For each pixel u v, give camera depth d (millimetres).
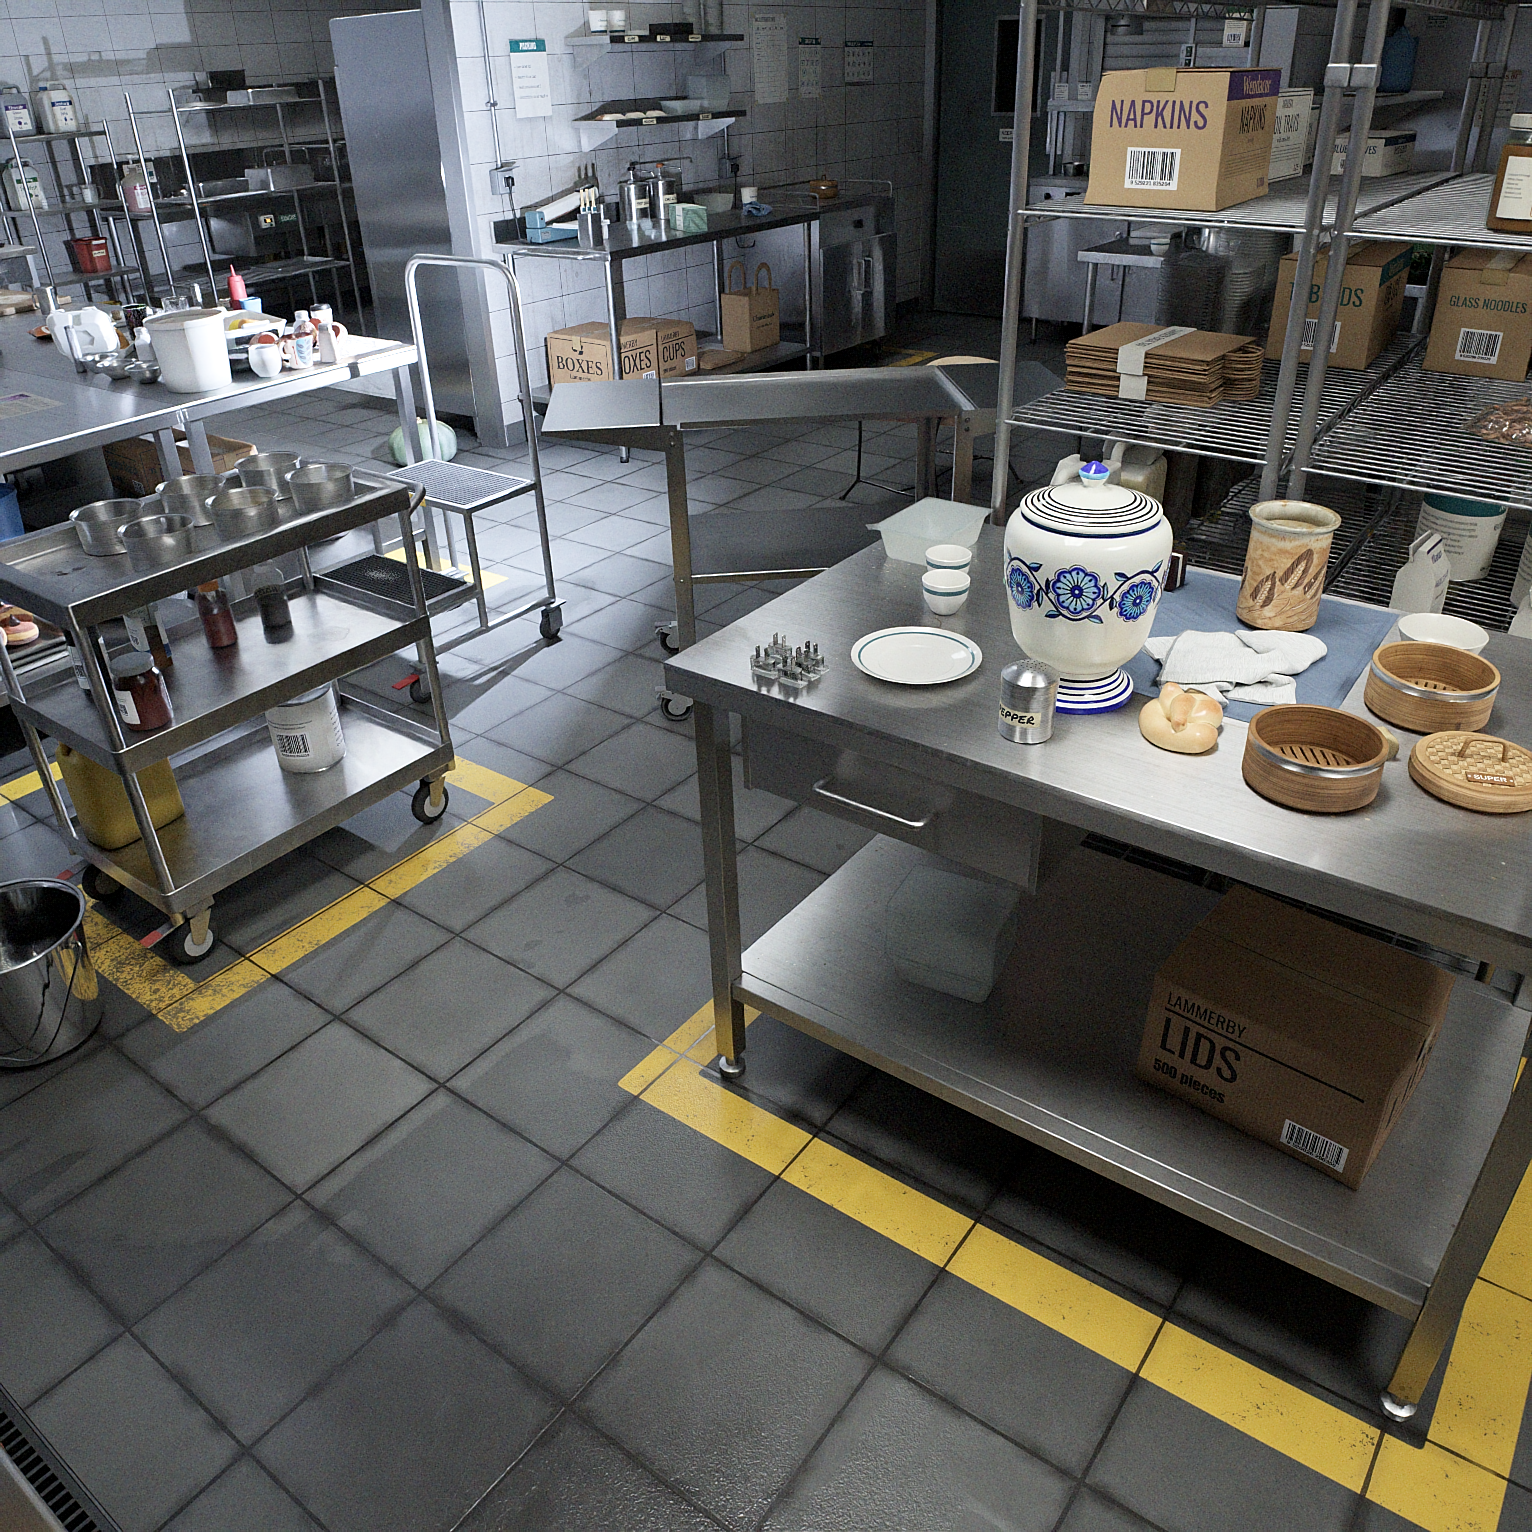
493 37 4830
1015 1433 1536
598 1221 1845
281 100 6148
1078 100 6380
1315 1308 1672
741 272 6037
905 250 7766
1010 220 1924
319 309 3744
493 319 5265
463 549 4395
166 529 2244
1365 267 2263
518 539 4467
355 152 5236
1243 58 4020
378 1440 1548
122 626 3337
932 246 7883
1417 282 3972
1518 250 1532
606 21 5041
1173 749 1443
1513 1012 1859
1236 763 1421
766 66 6195
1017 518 1477
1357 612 1782
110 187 7499
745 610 3839
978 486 4847
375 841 2766
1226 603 1821
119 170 7511
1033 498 1481
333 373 3471
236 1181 1924
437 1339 1675
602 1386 1610
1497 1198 1299
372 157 5186
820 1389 1598
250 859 2398
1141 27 6168
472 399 5476
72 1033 2161
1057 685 1447
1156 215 1824
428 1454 1531
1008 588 1511
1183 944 1725
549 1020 2237
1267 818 1319
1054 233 6711
